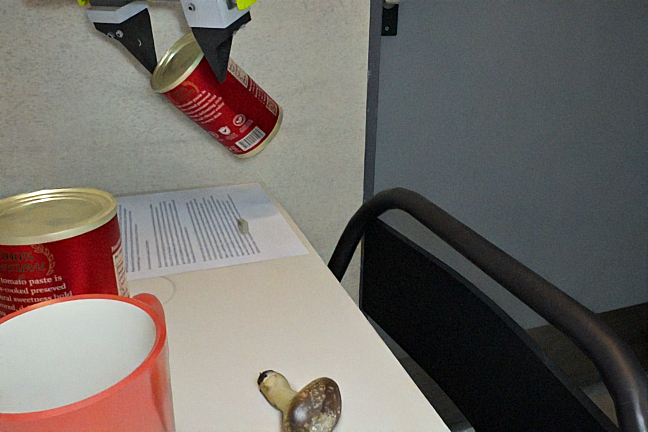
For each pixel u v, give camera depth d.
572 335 0.320
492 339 0.417
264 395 0.323
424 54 0.912
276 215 0.580
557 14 0.971
